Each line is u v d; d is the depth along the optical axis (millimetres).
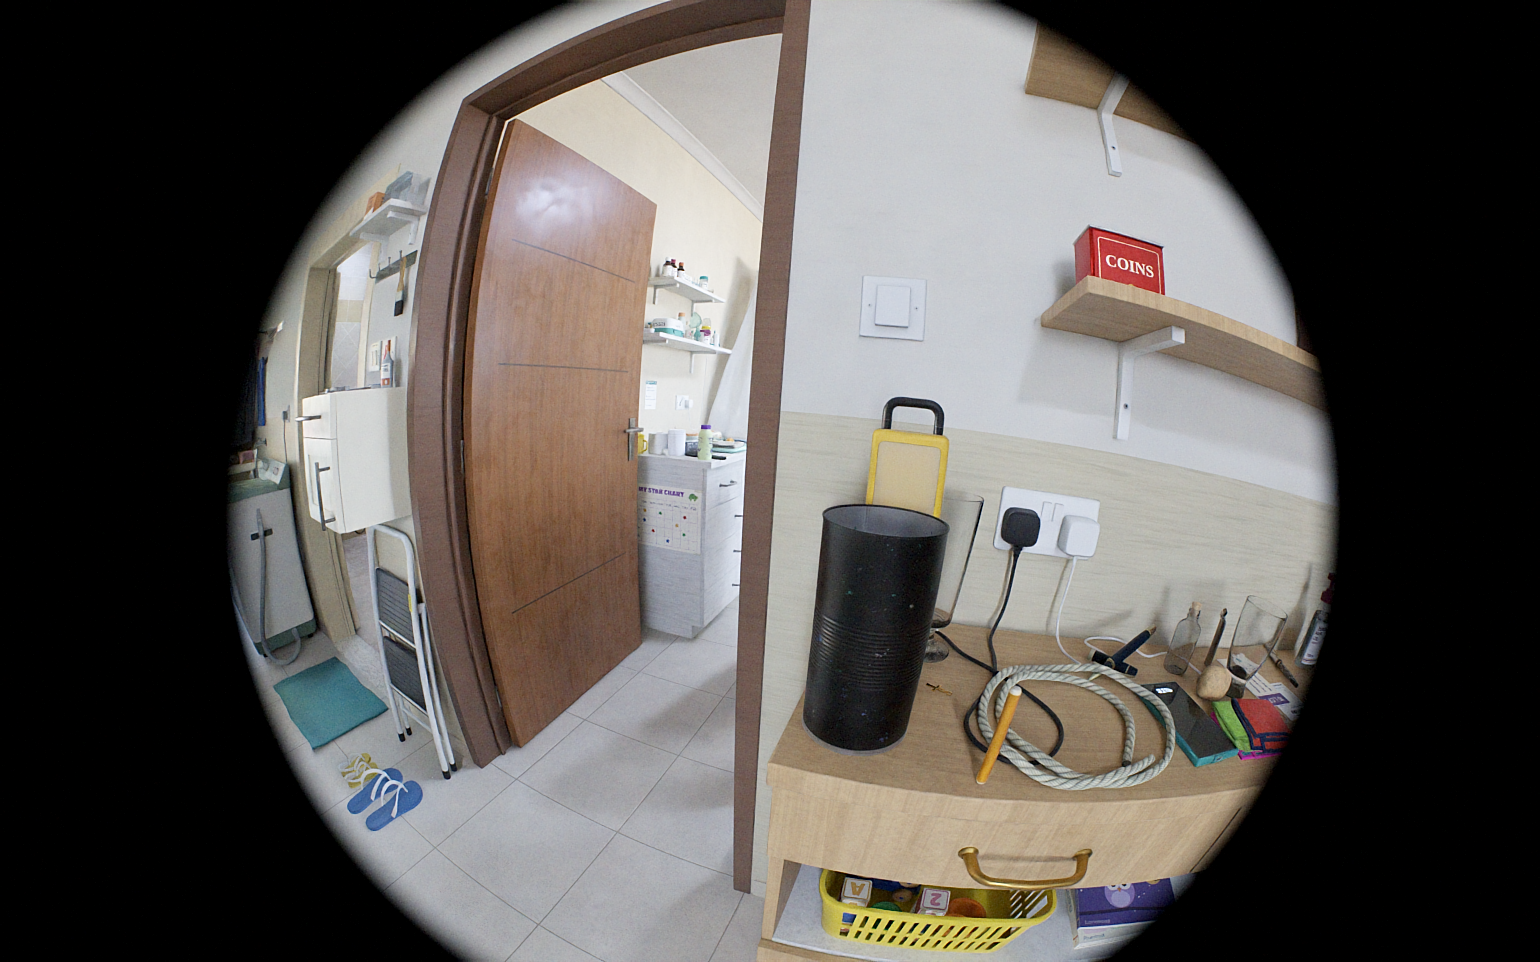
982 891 552
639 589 2285
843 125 528
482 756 1172
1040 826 316
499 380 1123
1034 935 437
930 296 560
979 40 418
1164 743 330
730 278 3013
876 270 572
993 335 547
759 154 2268
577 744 1403
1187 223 405
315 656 1374
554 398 1370
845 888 489
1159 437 500
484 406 1087
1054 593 589
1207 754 283
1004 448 574
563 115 1232
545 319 1249
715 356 3013
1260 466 443
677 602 2232
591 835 1029
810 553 682
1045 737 376
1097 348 506
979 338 554
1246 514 465
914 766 352
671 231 2207
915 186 527
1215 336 318
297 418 712
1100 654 496
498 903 707
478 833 908
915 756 365
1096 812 278
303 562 1476
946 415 588
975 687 472
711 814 1190
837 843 380
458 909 636
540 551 1402
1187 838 269
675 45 652
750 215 3117
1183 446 489
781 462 667
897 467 443
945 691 461
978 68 439
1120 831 293
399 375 912
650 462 2118
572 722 1513
